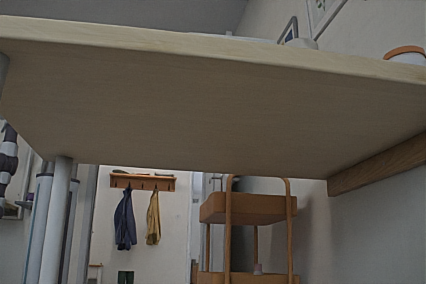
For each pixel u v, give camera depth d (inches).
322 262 49.48
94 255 198.16
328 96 25.17
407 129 30.60
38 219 64.84
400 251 34.04
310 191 55.52
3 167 65.23
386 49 38.97
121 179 213.47
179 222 211.70
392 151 34.99
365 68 22.45
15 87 25.09
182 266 204.01
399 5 37.03
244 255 88.71
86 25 20.22
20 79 23.93
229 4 108.83
